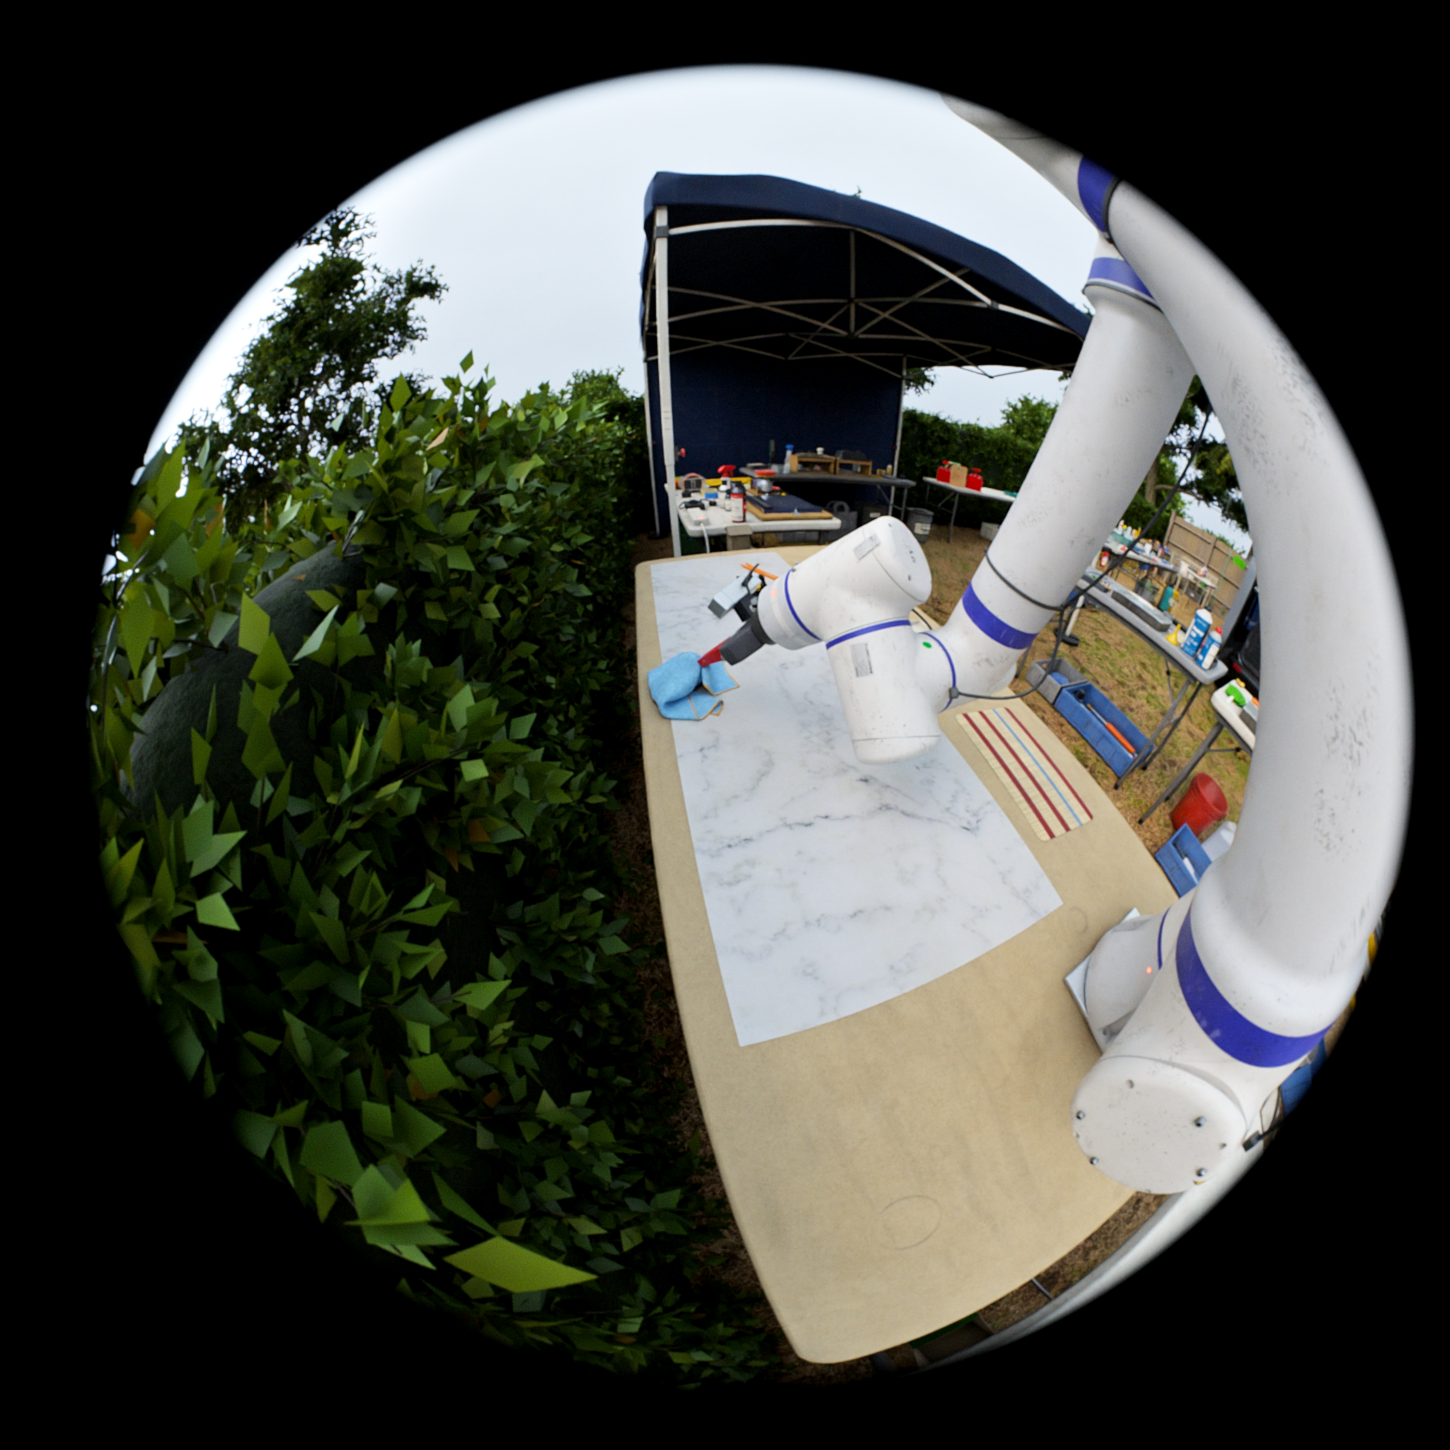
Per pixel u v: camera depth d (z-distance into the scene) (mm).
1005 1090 229
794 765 568
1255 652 1454
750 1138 228
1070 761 559
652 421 3172
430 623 355
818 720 640
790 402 3316
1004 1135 190
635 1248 228
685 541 3361
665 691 640
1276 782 58
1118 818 460
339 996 98
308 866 149
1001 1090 231
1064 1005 282
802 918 401
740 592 504
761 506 1733
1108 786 1402
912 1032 298
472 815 327
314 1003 93
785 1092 264
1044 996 297
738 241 1039
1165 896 342
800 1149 218
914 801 515
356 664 248
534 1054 379
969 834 470
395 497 208
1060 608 307
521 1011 402
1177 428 3955
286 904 101
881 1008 321
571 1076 444
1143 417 126
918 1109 236
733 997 337
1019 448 4183
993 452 4162
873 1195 171
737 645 513
